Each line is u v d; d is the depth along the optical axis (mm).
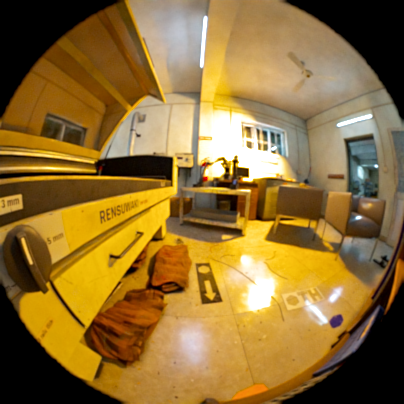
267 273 821
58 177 122
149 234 769
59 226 114
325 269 654
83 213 181
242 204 2280
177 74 1714
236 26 439
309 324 260
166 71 1580
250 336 325
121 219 341
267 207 2228
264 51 836
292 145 2713
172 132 2569
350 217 632
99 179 253
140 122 2477
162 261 894
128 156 1196
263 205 2279
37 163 311
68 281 134
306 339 178
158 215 1034
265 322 391
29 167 233
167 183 1091
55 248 96
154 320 380
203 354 250
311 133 2493
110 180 304
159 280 703
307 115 2293
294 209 1449
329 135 1829
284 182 2176
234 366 171
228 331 377
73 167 721
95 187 240
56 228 106
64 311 80
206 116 2471
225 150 2682
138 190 511
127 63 489
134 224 558
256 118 2584
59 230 113
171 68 1508
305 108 2029
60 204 131
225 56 1172
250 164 2749
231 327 400
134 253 534
